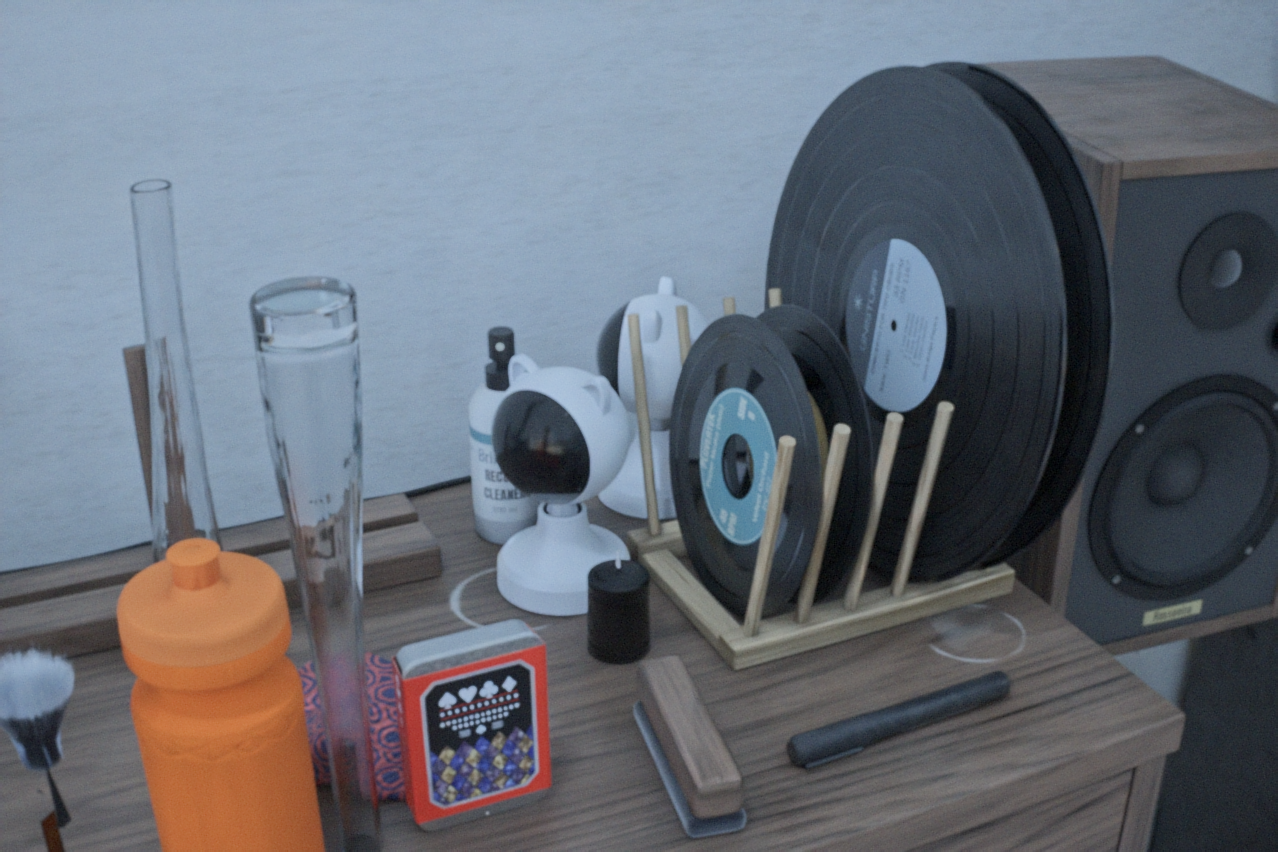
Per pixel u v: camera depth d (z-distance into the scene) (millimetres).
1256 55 1322
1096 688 865
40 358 989
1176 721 839
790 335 922
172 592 639
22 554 1036
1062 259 837
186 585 634
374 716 833
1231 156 952
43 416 1005
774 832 763
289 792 669
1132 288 973
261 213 1015
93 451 1030
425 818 756
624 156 1109
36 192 946
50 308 979
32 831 753
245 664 630
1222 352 1018
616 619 879
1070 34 1228
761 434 893
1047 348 805
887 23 1154
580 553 945
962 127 856
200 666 622
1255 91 1338
